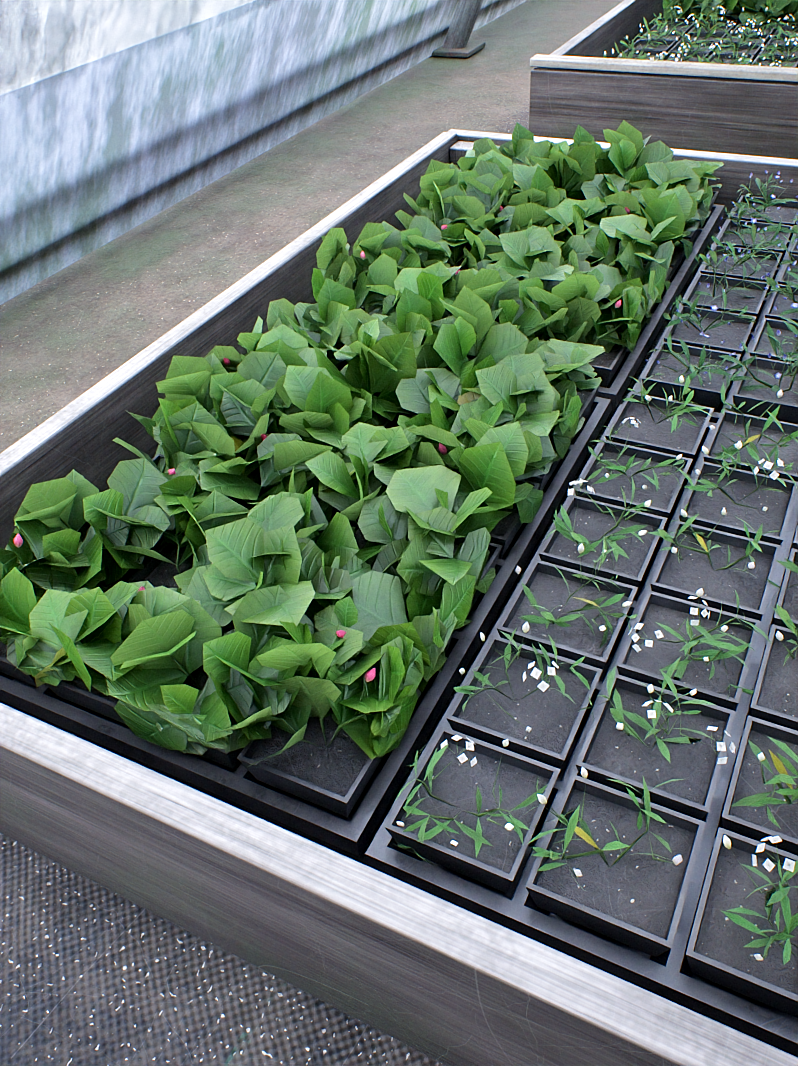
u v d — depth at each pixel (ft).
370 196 3.853
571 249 3.256
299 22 5.351
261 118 5.650
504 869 1.616
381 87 7.040
